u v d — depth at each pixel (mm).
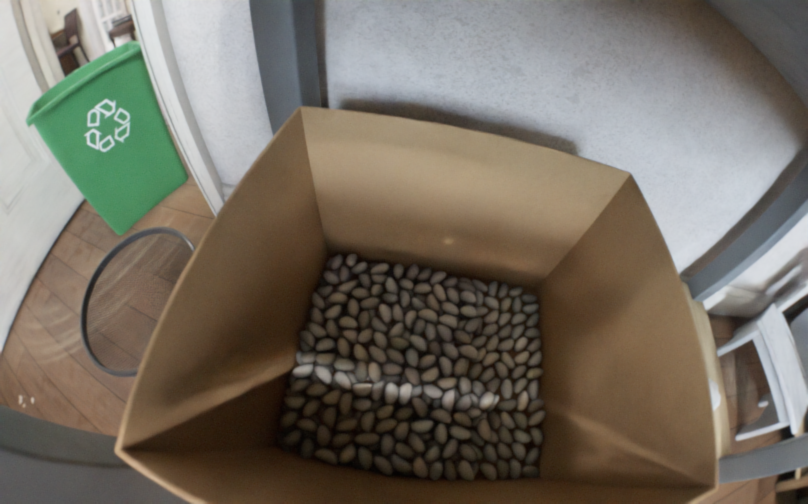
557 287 431
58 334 416
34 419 56
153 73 378
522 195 343
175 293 144
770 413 360
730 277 444
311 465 261
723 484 335
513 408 370
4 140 279
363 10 315
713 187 392
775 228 311
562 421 317
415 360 382
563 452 288
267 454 248
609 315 289
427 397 369
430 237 432
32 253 461
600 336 296
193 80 411
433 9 304
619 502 130
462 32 323
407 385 365
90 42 1592
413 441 317
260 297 266
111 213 595
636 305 247
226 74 402
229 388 209
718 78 250
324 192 383
